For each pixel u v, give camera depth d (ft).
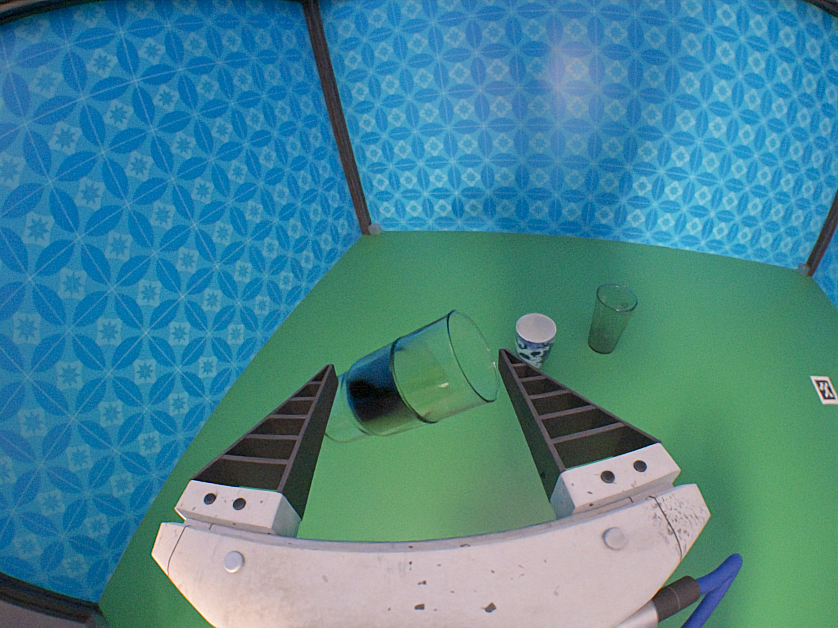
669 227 1.943
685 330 1.387
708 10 0.790
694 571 0.552
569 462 0.292
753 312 1.332
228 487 0.235
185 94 1.025
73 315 0.726
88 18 0.383
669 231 1.964
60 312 0.667
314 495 1.082
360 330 1.852
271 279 1.906
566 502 0.221
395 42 1.699
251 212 1.659
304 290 2.246
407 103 2.027
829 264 1.144
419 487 1.073
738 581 0.436
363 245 2.767
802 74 0.641
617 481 0.213
